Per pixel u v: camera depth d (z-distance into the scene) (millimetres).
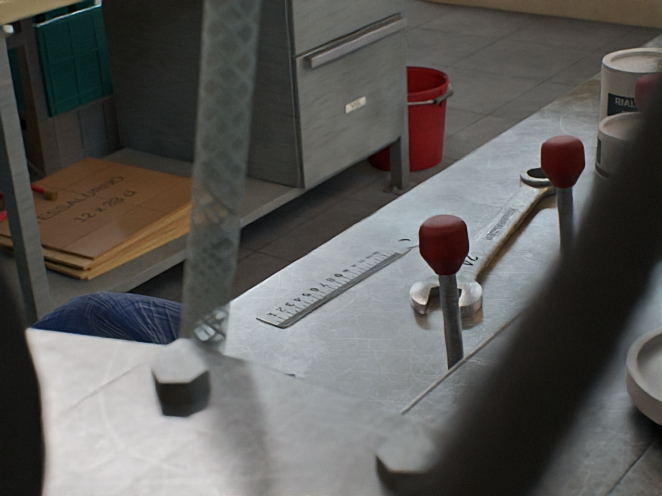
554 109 1311
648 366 592
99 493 351
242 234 3234
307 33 2887
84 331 812
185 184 2992
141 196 2938
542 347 81
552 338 81
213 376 406
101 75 3409
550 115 1294
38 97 3159
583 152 745
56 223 2817
